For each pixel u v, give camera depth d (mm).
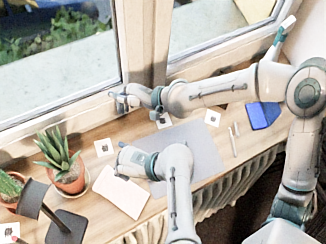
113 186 856
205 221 1815
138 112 965
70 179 782
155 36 726
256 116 1050
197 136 986
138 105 727
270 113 1038
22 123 749
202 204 1265
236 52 994
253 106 1059
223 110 1037
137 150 630
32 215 575
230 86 584
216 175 968
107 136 921
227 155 996
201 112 1016
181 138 971
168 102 669
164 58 810
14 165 839
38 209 575
